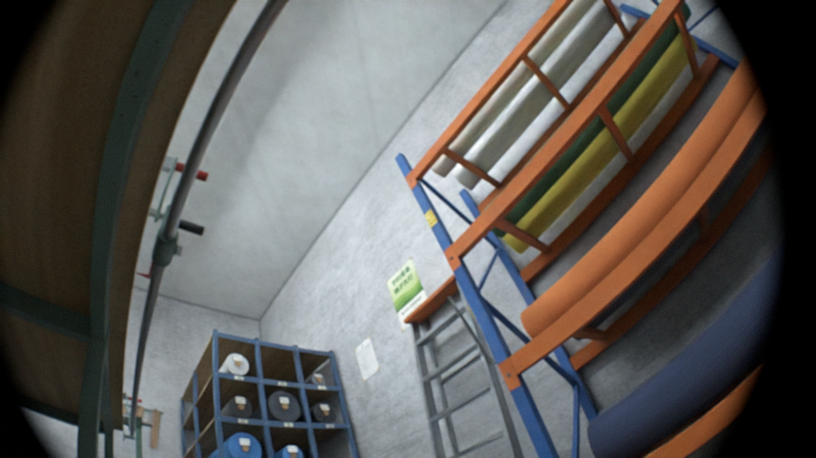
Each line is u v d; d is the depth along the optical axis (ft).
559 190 4.976
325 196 11.823
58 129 1.231
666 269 3.979
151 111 1.405
